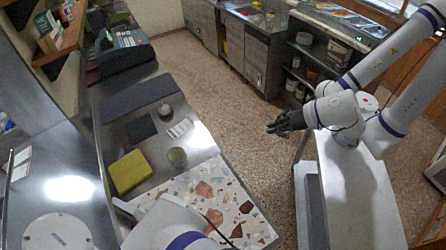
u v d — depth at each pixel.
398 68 2.490
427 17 0.527
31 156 0.635
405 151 2.078
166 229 0.265
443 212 1.462
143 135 0.936
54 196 0.548
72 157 0.652
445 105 2.126
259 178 1.819
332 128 1.163
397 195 1.742
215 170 0.842
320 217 1.370
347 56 1.550
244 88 2.587
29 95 0.592
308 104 0.649
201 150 0.903
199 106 2.352
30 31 0.606
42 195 0.542
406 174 1.890
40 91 0.618
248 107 2.371
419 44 2.083
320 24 1.474
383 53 0.632
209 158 0.880
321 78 2.041
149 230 0.261
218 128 2.156
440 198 1.673
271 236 0.688
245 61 2.361
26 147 0.660
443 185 1.674
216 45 2.836
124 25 1.775
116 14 1.752
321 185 0.999
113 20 1.775
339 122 0.608
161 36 3.528
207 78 2.698
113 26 1.865
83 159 0.651
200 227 0.299
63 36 0.715
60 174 0.602
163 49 3.220
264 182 1.797
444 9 0.488
